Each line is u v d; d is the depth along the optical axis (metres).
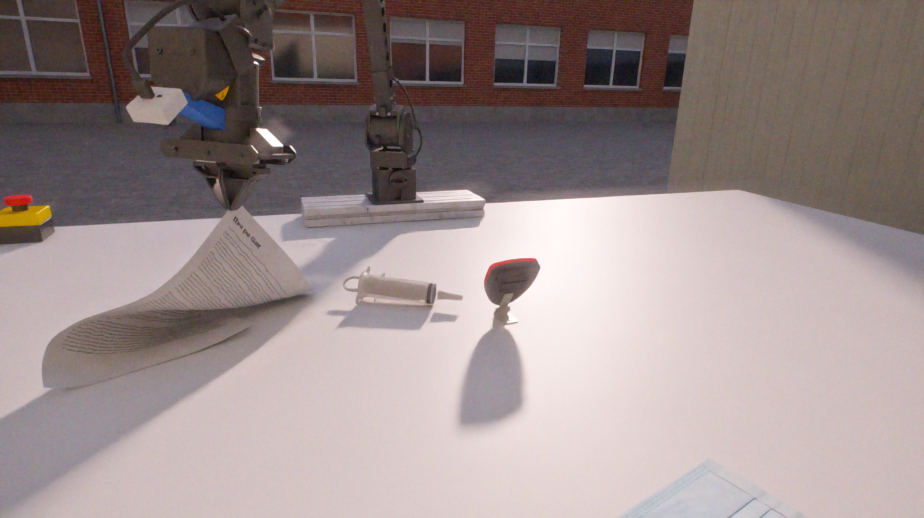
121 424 0.484
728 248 1.058
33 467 0.429
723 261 0.978
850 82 1.990
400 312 0.731
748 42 2.384
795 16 2.168
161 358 0.595
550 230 1.154
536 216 1.271
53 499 0.398
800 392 0.563
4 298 0.743
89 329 0.573
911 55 1.798
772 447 0.476
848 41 1.984
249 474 0.428
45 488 0.408
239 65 0.553
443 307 0.750
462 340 0.657
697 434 0.491
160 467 0.433
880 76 1.893
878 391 0.569
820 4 2.069
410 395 0.540
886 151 1.896
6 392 0.528
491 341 0.656
